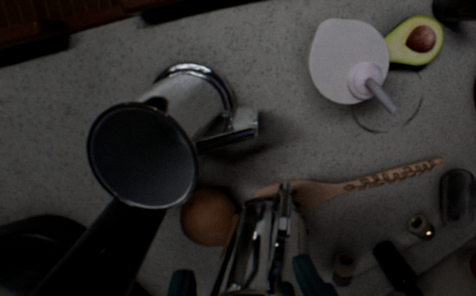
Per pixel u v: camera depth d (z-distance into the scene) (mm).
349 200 324
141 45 147
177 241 179
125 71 138
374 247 367
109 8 119
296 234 165
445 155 423
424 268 369
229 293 77
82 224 106
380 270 367
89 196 114
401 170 355
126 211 90
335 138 298
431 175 412
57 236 78
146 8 129
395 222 384
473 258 350
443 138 411
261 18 221
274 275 105
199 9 179
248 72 223
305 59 259
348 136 308
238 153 226
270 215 165
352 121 308
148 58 153
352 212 330
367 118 321
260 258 116
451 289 334
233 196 225
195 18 179
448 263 388
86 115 114
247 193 235
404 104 352
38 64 79
